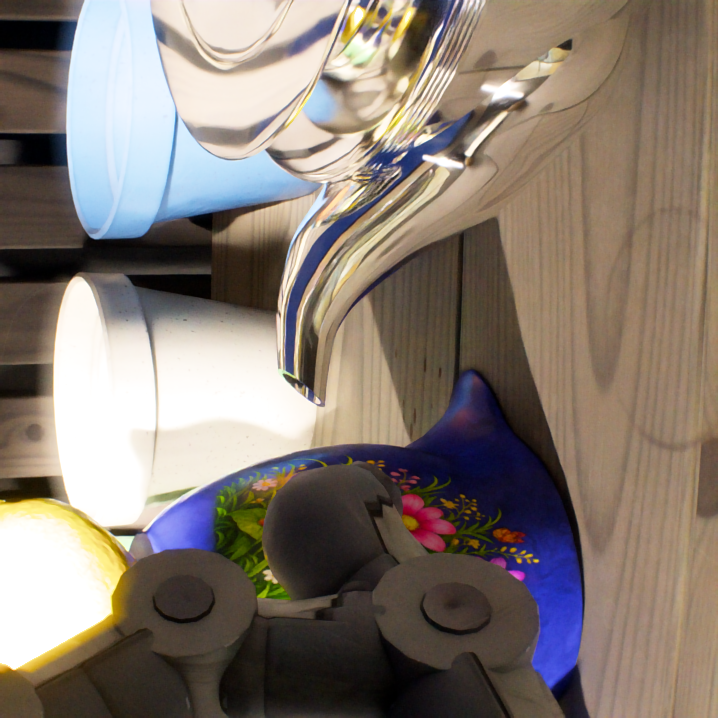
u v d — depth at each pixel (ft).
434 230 1.199
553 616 1.406
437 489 1.405
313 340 1.199
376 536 0.526
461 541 1.374
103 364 2.179
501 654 0.479
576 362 1.431
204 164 1.851
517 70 1.093
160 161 1.796
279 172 1.929
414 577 0.506
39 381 8.341
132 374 1.875
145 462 1.897
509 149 1.157
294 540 0.539
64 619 1.211
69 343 2.163
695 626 1.255
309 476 0.554
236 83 1.216
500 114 1.121
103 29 2.022
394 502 0.569
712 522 1.232
